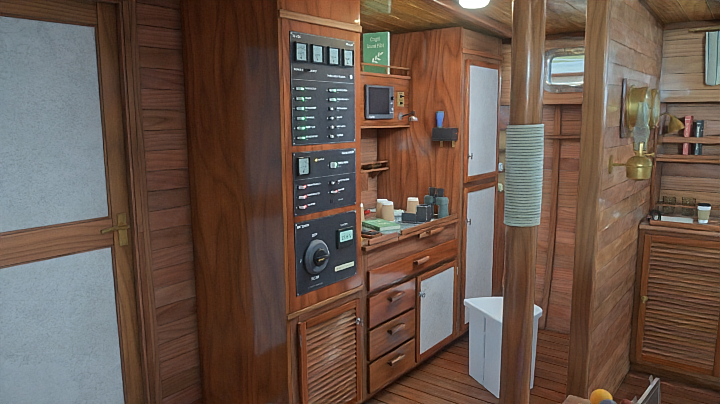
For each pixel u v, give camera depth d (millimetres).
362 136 3545
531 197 1586
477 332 3025
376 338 2734
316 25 2222
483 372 3004
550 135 3683
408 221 3174
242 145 2264
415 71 3423
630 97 2431
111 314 2319
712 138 2961
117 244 2303
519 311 1644
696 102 3163
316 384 2393
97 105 2193
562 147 3697
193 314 2614
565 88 3472
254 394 2428
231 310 2452
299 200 2229
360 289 2607
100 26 2162
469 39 3287
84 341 2234
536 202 1597
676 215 3221
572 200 3701
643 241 2989
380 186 3703
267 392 2370
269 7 2070
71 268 2167
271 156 2166
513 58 1561
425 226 3014
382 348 2786
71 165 2132
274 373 2324
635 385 2979
